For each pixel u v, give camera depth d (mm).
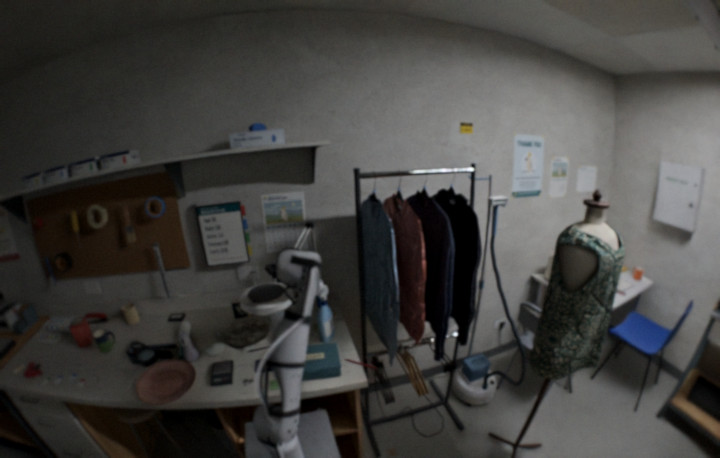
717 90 841
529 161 1690
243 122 1248
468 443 1393
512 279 1932
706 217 1124
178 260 1321
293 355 646
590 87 1674
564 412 1430
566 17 1006
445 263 1091
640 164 1669
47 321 1072
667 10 567
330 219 1482
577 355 856
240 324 1287
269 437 591
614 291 802
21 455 759
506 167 1657
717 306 816
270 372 992
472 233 1135
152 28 992
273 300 904
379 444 1466
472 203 1300
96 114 1030
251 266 1440
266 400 610
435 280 1214
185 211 1289
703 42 620
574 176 1841
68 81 924
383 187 1502
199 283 1402
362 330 1351
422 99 1418
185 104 1152
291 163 1357
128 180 1151
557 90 1605
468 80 1445
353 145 1405
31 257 1075
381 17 1245
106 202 1143
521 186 1725
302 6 1122
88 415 847
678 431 868
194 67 1113
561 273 859
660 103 1355
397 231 1262
